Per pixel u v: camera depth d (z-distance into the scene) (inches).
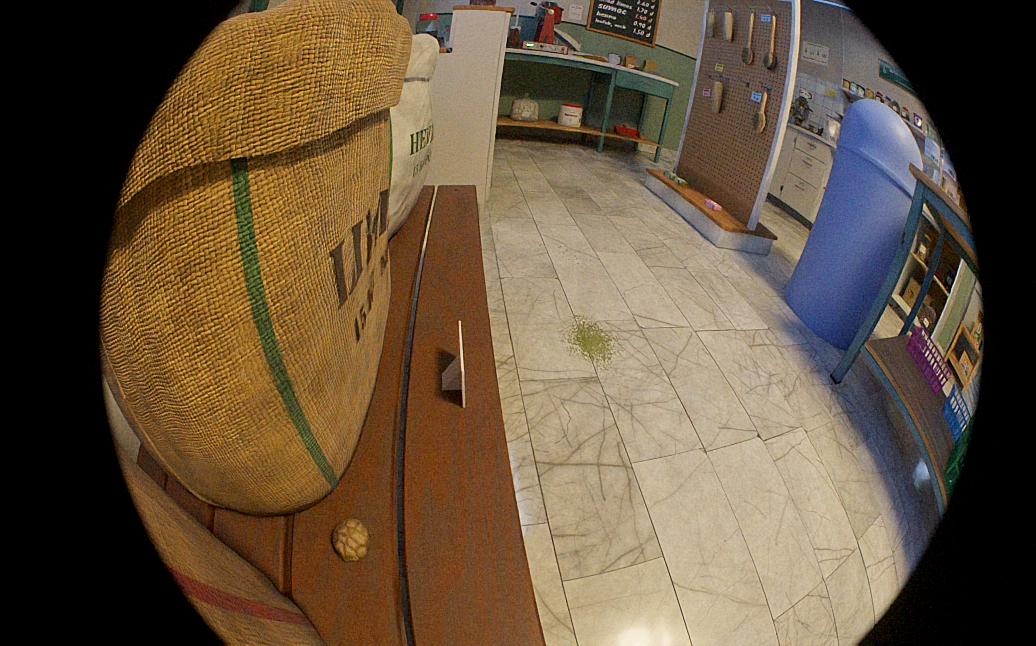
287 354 6.68
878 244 30.57
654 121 123.53
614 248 52.12
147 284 3.06
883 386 35.91
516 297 39.17
